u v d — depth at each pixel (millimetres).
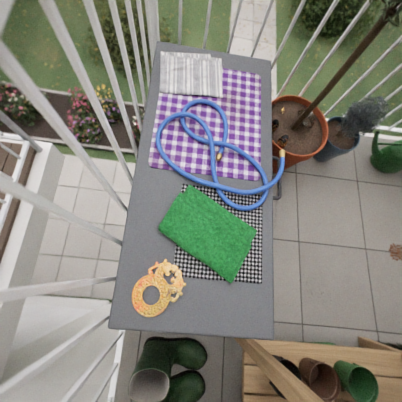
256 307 623
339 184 1371
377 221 1331
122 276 608
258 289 636
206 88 793
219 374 1037
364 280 1227
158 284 606
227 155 736
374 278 1236
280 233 1248
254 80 831
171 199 679
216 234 648
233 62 847
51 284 343
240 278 638
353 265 1243
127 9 588
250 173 728
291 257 1218
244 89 815
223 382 1030
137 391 719
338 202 1337
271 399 845
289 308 1146
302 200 1316
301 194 1325
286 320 1130
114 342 810
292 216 1282
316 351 905
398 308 1206
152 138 724
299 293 1172
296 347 901
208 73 812
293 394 527
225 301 619
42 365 346
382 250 1286
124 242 632
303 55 987
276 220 1266
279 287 1169
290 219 1276
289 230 1258
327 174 1380
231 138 755
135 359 1017
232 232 654
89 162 430
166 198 679
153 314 586
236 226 664
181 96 778
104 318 649
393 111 1255
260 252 664
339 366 869
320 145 1106
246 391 843
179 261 633
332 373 819
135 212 657
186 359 984
